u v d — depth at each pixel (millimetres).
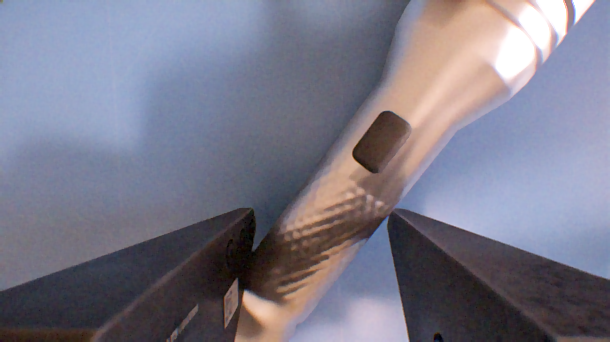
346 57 130
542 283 53
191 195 138
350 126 109
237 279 103
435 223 99
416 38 96
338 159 106
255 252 120
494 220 136
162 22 130
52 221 140
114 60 132
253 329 112
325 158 113
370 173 101
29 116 135
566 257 138
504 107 131
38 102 135
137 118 135
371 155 98
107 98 134
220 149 135
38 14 131
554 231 136
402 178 103
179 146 136
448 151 134
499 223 137
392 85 102
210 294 79
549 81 130
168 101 134
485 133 132
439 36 91
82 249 141
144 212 139
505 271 58
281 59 131
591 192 134
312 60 131
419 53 95
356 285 141
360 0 128
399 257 112
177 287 61
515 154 133
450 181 135
